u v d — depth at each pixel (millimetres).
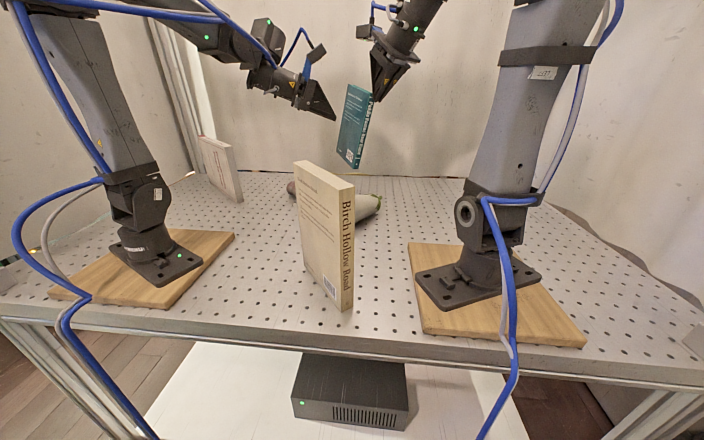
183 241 491
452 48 697
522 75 254
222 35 432
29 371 1078
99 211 616
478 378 831
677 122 405
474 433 701
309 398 675
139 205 375
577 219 1115
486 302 352
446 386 810
